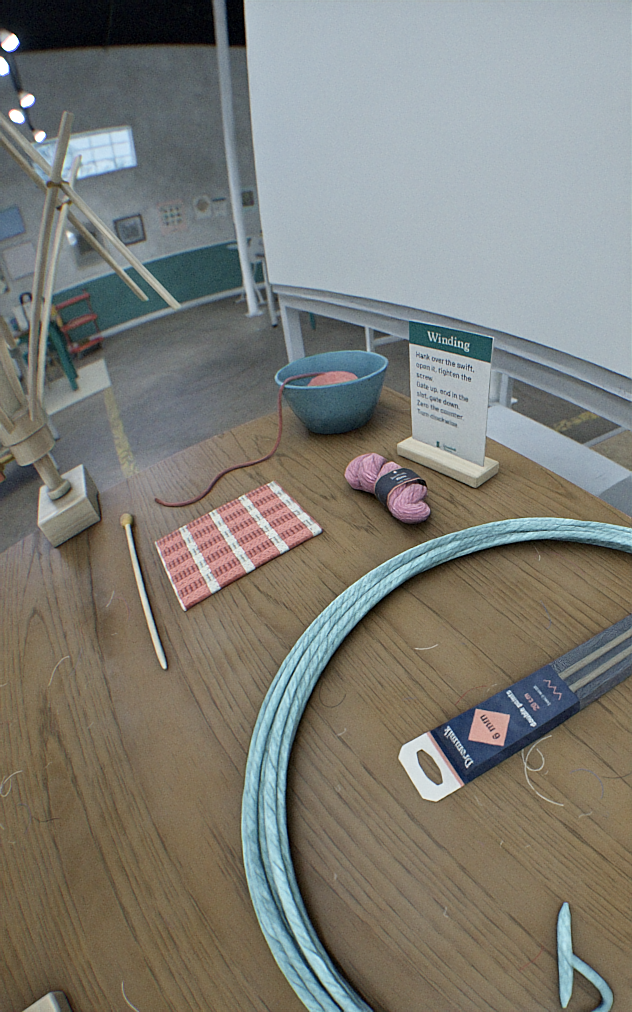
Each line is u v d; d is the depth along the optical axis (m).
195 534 0.362
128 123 2.300
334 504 0.410
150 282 0.242
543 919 0.199
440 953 0.183
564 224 0.339
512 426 1.653
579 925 0.197
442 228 0.436
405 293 0.555
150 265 3.985
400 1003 0.163
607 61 0.190
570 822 0.237
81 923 0.148
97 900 0.160
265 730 0.237
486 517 0.413
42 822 0.178
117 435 1.987
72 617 0.288
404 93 0.314
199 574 0.330
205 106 2.772
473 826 0.232
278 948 0.158
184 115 2.695
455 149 0.343
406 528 0.393
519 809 0.240
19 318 1.851
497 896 0.206
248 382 2.461
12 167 1.689
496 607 0.341
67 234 2.778
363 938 0.183
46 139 1.752
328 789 0.236
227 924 0.174
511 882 0.212
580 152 0.273
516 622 0.333
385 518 0.401
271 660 0.289
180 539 0.356
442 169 0.373
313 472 0.446
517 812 0.239
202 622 0.303
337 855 0.211
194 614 0.307
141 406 2.264
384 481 0.386
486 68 0.247
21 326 1.906
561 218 0.336
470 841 0.226
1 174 1.648
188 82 2.360
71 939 0.139
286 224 0.645
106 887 0.167
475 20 0.205
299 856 0.207
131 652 0.276
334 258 0.613
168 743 0.236
